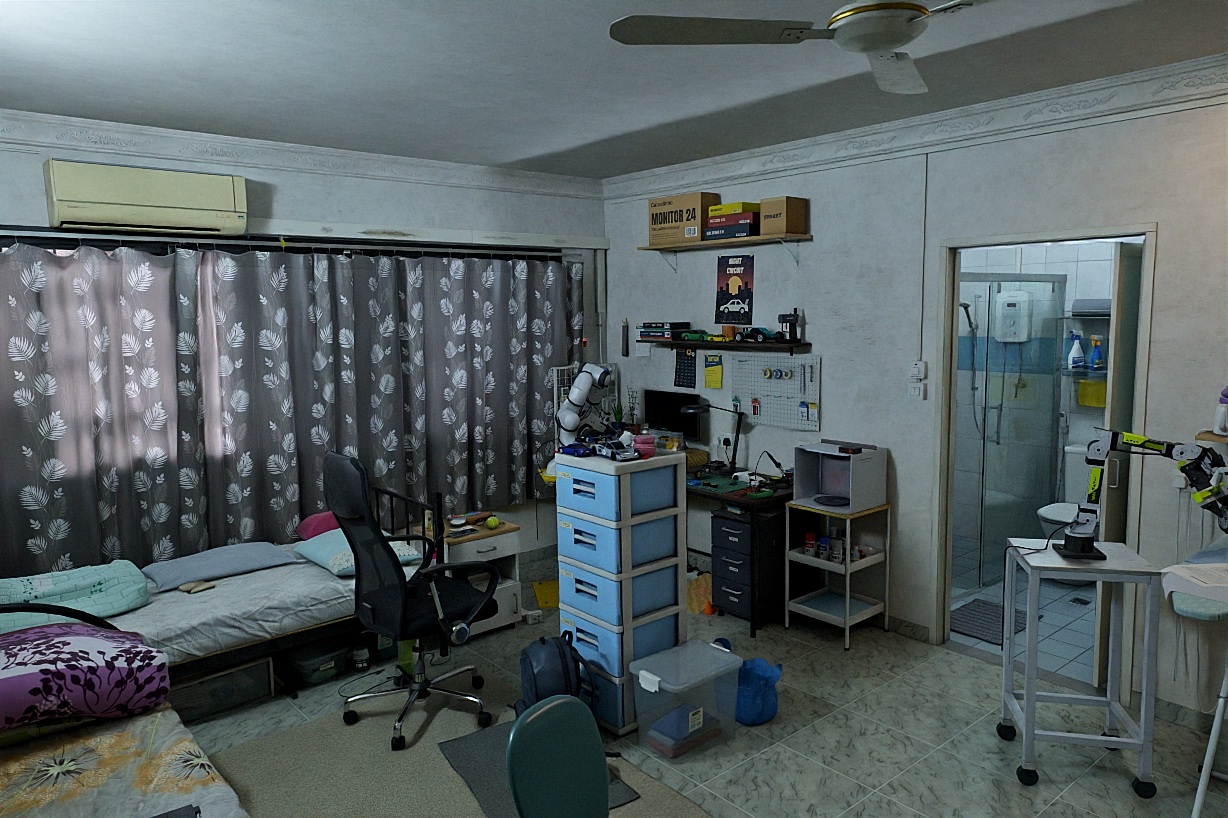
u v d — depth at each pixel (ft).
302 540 15.457
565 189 18.786
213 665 11.646
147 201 12.972
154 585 12.902
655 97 11.652
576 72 10.353
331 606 12.697
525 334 17.992
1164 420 11.340
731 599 15.202
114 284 12.904
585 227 19.380
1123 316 12.033
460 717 11.916
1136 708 11.920
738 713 11.550
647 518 11.238
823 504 14.296
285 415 14.958
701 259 17.476
